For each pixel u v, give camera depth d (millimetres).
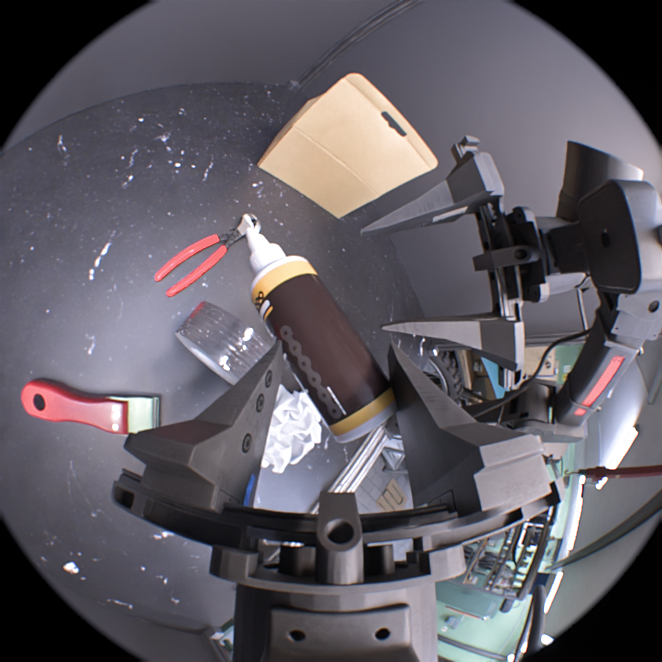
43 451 119
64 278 169
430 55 238
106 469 188
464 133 351
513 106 231
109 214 209
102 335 214
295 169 385
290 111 436
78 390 181
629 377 1158
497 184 92
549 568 1347
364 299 562
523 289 114
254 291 125
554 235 86
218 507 53
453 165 423
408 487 2078
